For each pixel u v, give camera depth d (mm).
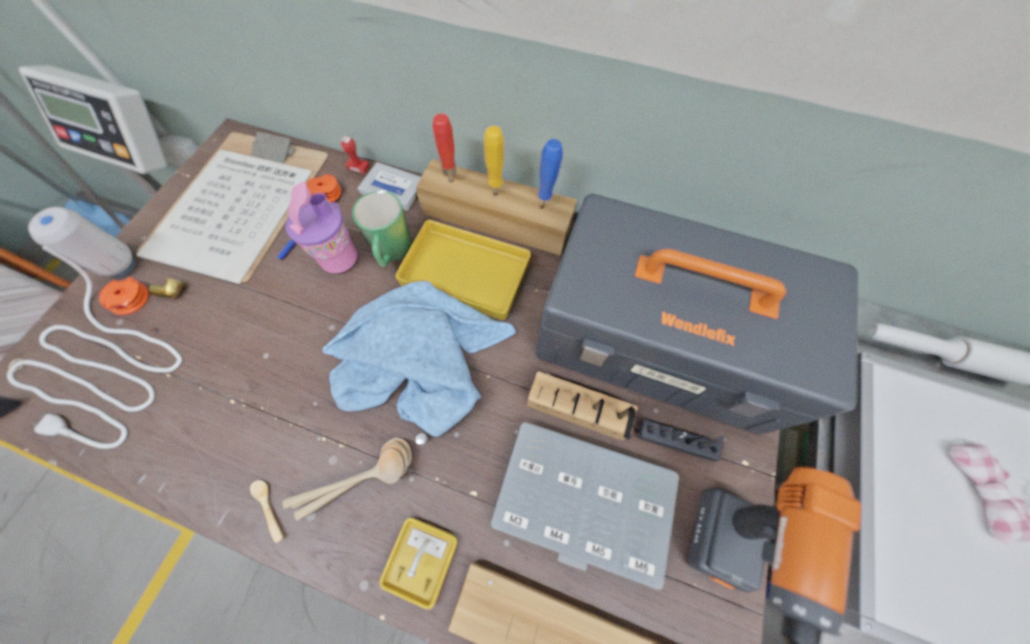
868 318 660
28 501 1251
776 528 401
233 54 698
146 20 700
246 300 679
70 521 1228
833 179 517
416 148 741
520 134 630
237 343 647
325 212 611
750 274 442
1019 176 441
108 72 858
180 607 1136
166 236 726
